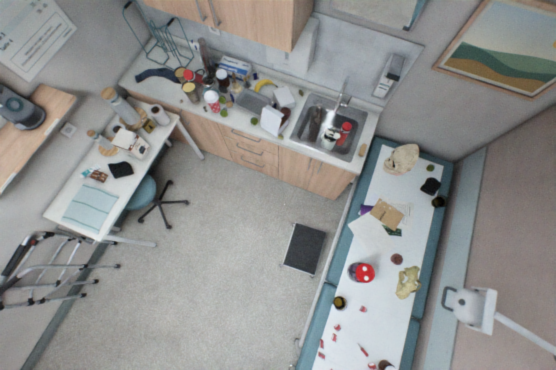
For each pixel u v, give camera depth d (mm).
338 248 1667
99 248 2233
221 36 1674
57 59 1384
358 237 1688
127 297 2184
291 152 1776
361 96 1683
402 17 1139
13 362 1840
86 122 1683
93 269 2246
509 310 1064
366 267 1452
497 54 1130
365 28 1254
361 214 1734
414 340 1509
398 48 1283
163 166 2565
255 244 2346
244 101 1761
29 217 1560
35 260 1705
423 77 1387
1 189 1176
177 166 2568
